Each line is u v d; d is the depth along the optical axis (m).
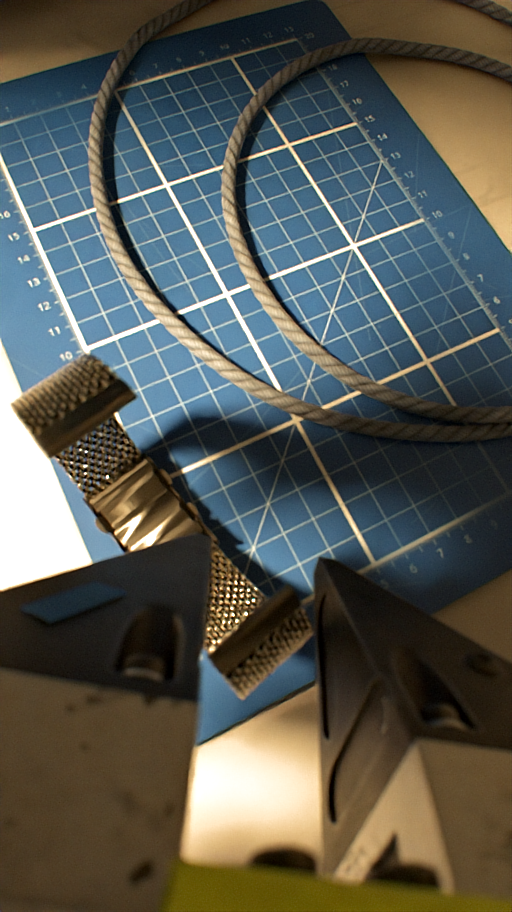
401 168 0.214
